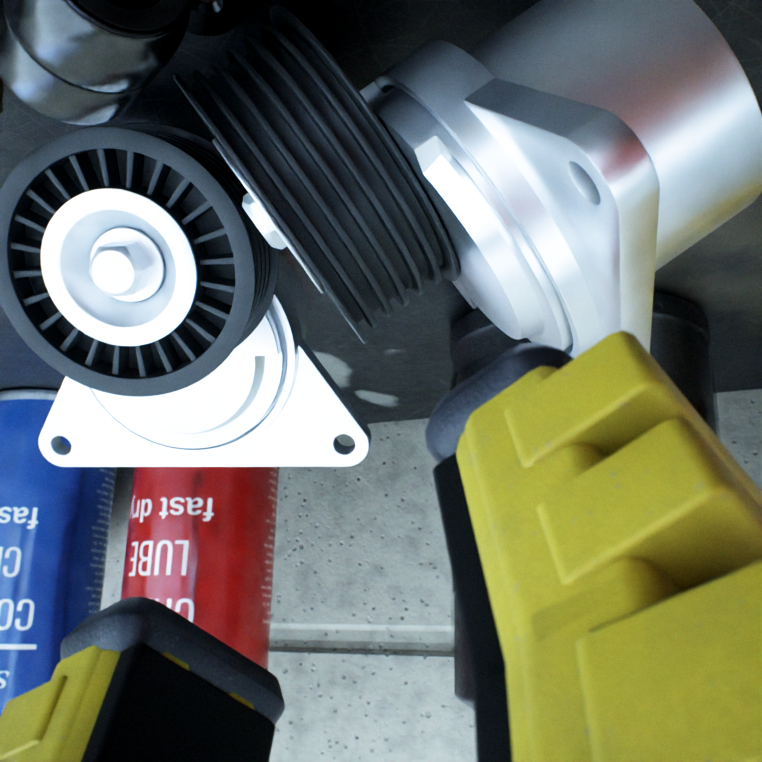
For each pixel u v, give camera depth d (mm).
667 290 289
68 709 78
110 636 82
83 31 116
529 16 136
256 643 364
